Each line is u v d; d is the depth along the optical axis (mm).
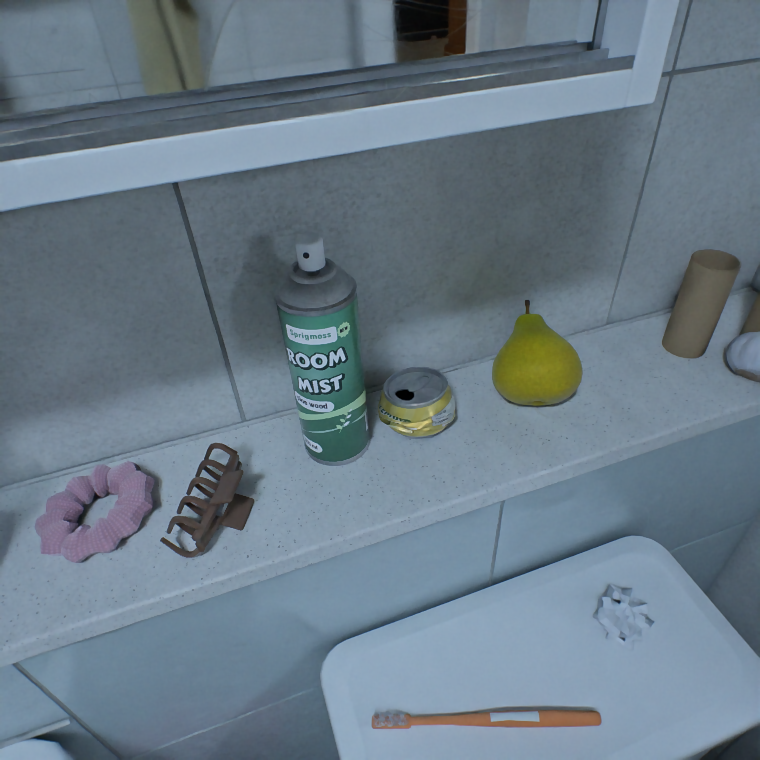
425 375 499
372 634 539
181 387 475
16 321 395
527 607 550
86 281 394
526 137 441
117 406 465
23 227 360
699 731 463
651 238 554
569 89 234
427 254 476
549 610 546
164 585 399
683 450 549
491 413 517
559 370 462
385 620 557
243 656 507
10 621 384
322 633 530
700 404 513
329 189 413
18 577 410
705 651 510
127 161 195
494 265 508
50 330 407
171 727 544
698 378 540
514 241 499
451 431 502
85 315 409
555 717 463
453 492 450
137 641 438
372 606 530
